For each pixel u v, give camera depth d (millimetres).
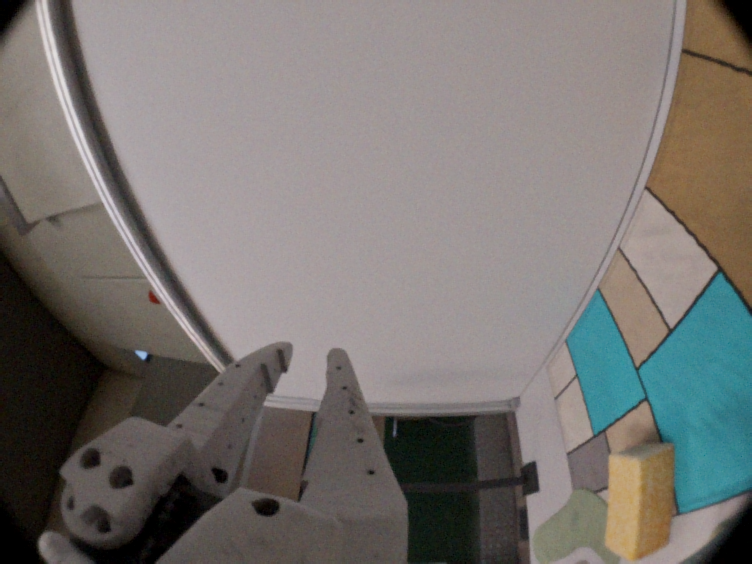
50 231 738
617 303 271
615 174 228
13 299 943
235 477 4864
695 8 82
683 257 171
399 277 346
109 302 1014
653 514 127
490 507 1875
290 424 3033
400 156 248
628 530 133
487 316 384
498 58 181
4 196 476
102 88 191
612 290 282
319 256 333
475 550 1629
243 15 165
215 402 72
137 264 823
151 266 341
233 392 77
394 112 221
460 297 362
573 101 192
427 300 369
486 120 217
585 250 296
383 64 195
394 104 217
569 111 199
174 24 162
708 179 132
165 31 165
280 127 234
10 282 925
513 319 385
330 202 284
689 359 156
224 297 397
